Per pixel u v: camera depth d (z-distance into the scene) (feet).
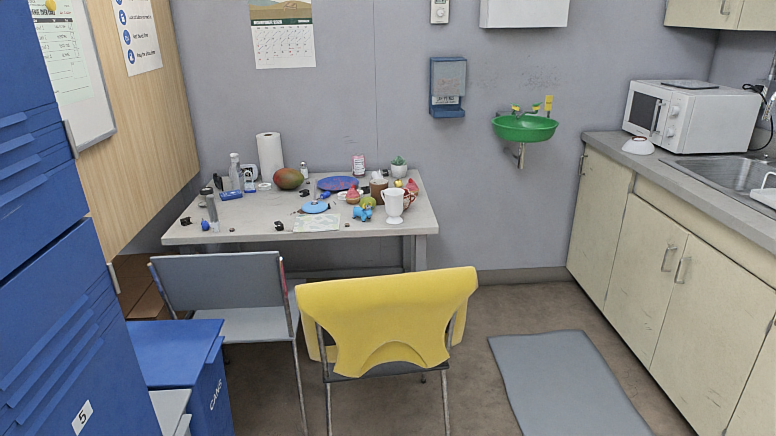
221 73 7.021
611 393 6.252
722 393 4.848
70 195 1.868
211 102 7.194
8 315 1.504
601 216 7.356
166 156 6.293
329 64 7.059
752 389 4.440
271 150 7.016
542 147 7.816
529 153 7.849
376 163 7.771
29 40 1.648
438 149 7.729
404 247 8.152
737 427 4.640
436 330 4.203
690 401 5.366
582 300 8.361
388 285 4.038
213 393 4.512
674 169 5.849
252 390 6.515
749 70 6.627
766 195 4.965
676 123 6.267
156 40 6.070
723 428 4.839
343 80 7.172
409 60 7.101
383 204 6.368
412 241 8.435
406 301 4.028
